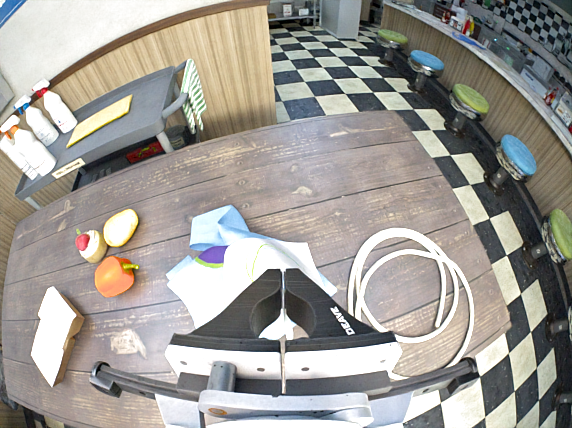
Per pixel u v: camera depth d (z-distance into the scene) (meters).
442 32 1.546
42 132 0.606
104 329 0.380
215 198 0.511
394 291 0.396
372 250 0.436
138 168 0.579
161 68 0.814
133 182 0.556
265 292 0.121
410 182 0.506
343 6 2.234
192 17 0.644
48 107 0.547
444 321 0.355
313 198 0.497
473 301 0.366
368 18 3.199
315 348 0.075
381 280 0.408
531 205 1.255
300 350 0.074
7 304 0.389
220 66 0.898
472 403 0.756
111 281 0.364
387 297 0.392
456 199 0.478
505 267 1.095
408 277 0.405
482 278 0.385
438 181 0.504
